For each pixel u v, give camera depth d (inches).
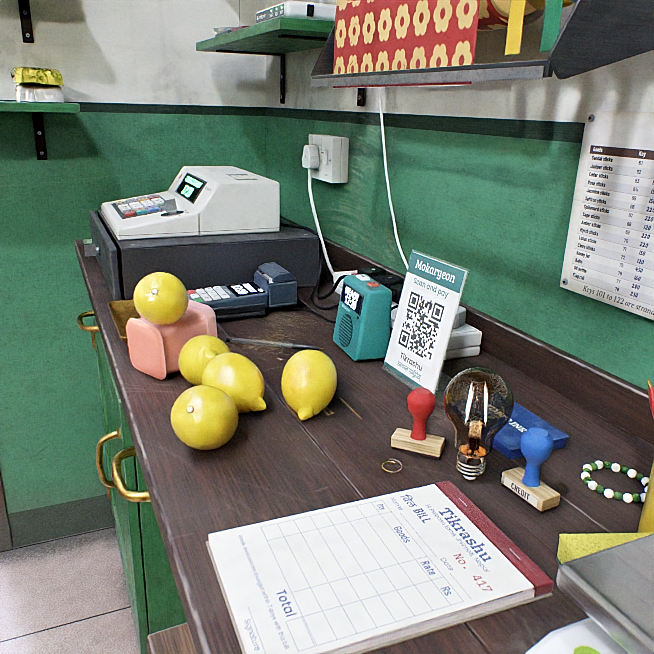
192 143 63.99
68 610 61.55
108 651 57.13
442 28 28.01
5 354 63.20
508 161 32.86
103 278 47.78
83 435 69.04
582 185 28.30
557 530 20.62
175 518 20.64
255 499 21.74
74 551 69.54
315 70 38.47
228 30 51.28
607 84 26.75
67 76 57.79
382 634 15.99
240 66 63.52
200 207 44.21
